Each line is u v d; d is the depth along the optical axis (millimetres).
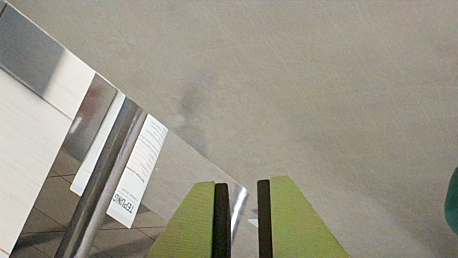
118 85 417
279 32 351
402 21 325
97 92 1806
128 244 3073
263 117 405
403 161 403
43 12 385
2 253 1308
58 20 387
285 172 441
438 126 373
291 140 415
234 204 2051
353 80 363
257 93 390
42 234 3223
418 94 359
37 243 3314
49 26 393
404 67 347
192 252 140
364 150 405
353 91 369
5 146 1337
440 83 349
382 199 437
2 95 1346
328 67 361
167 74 398
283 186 156
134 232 2970
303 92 380
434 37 328
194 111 418
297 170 437
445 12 315
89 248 1411
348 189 438
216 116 416
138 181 1718
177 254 140
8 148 1340
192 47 375
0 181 1322
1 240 1310
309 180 441
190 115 422
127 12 368
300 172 437
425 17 320
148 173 1740
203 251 140
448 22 319
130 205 1711
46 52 1410
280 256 138
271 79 379
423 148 390
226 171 458
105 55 399
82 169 1655
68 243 1396
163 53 385
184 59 384
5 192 1325
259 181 158
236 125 418
